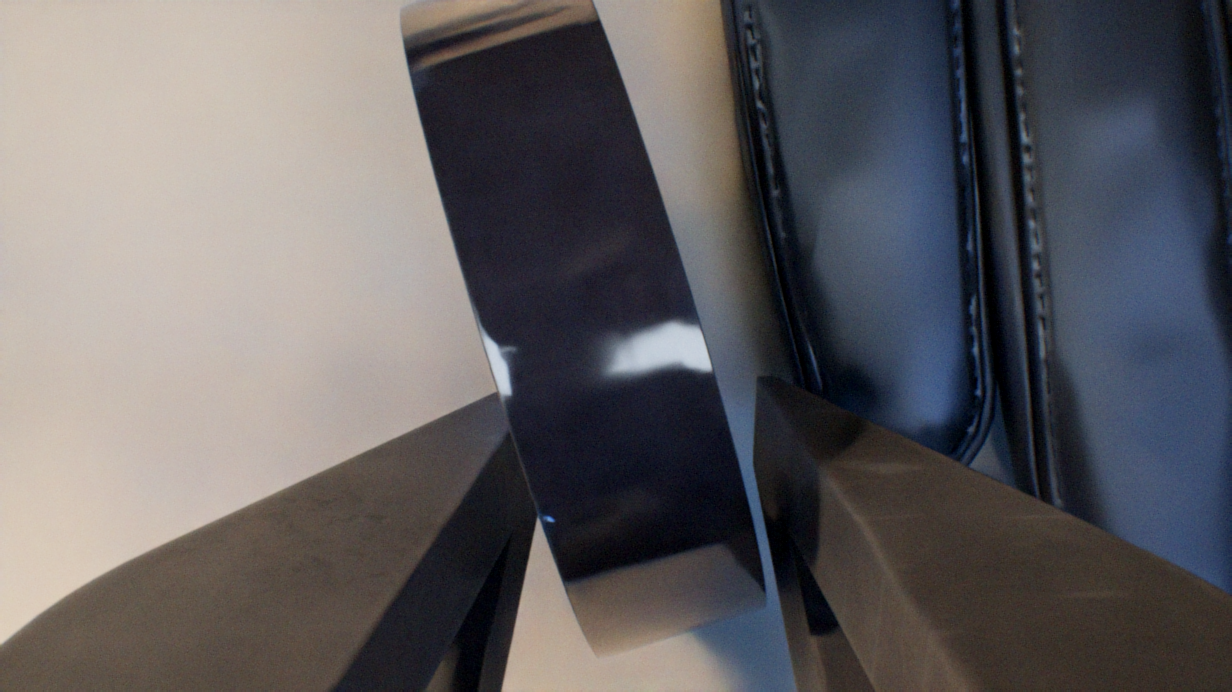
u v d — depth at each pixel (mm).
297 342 165
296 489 109
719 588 120
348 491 110
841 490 110
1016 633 85
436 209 166
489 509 119
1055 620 86
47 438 164
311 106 166
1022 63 151
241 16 167
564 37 114
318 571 95
